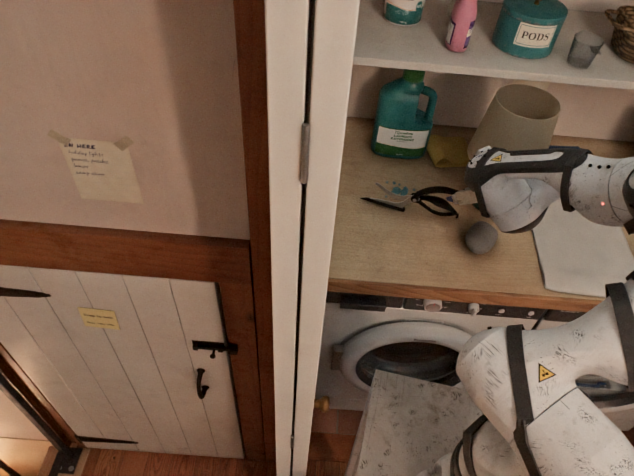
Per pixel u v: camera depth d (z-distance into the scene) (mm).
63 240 917
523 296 1219
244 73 653
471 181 1009
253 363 1244
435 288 1216
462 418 975
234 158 784
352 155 1523
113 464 1750
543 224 1372
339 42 343
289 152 416
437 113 1633
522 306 1244
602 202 804
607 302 619
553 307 1241
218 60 662
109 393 1416
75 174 825
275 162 424
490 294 1217
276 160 423
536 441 588
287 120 392
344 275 1222
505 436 629
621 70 1163
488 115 1207
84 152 789
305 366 692
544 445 581
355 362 1546
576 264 1286
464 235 1339
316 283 549
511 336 643
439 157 1504
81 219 907
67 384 1385
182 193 846
